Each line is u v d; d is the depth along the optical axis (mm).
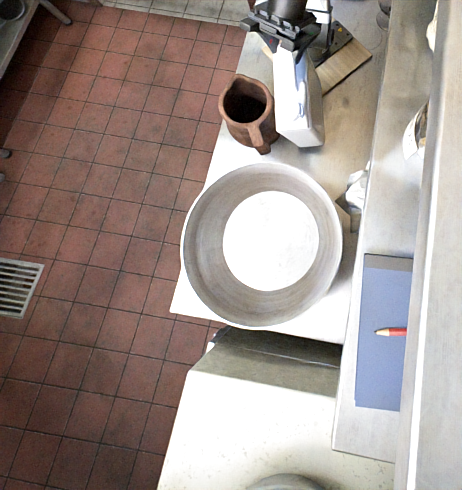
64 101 1770
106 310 1493
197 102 1773
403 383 143
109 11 1927
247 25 501
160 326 1476
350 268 755
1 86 1791
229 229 774
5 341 1460
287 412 536
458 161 153
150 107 1764
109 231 1587
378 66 898
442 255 141
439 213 146
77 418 1385
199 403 539
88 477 1333
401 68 481
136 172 1667
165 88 1795
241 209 787
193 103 1772
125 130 1727
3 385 1416
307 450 523
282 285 742
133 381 1419
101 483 1328
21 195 1632
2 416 1387
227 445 524
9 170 1666
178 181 1656
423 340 133
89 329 1473
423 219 154
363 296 384
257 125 670
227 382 547
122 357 1443
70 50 1855
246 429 530
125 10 1930
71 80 1804
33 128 1727
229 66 1834
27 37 1875
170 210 1616
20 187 1643
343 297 738
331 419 534
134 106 1765
